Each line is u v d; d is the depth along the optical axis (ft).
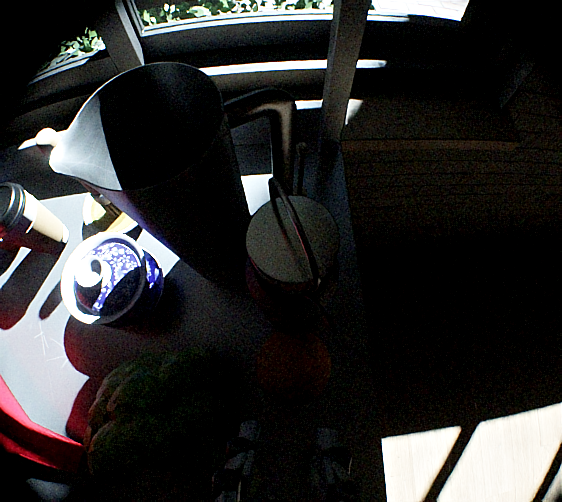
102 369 1.083
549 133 1.838
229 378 1.089
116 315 0.939
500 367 3.829
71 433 1.021
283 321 0.808
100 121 0.569
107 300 0.929
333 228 0.538
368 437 1.049
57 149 0.494
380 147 1.609
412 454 3.556
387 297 4.030
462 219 3.290
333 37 0.793
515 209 3.098
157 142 0.737
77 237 1.209
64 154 0.508
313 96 1.603
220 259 0.890
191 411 0.709
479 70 1.542
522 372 3.815
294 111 0.651
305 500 0.993
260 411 1.064
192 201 0.561
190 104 0.646
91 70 1.366
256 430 0.535
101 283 0.928
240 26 1.392
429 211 3.026
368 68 1.513
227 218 0.716
